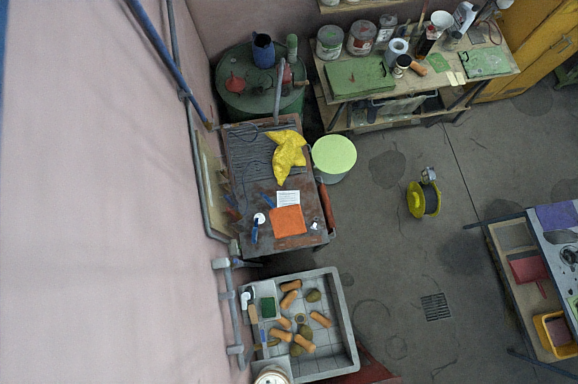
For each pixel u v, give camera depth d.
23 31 0.386
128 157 0.610
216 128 1.408
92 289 0.418
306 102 2.859
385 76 1.951
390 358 2.285
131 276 0.528
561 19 1.830
